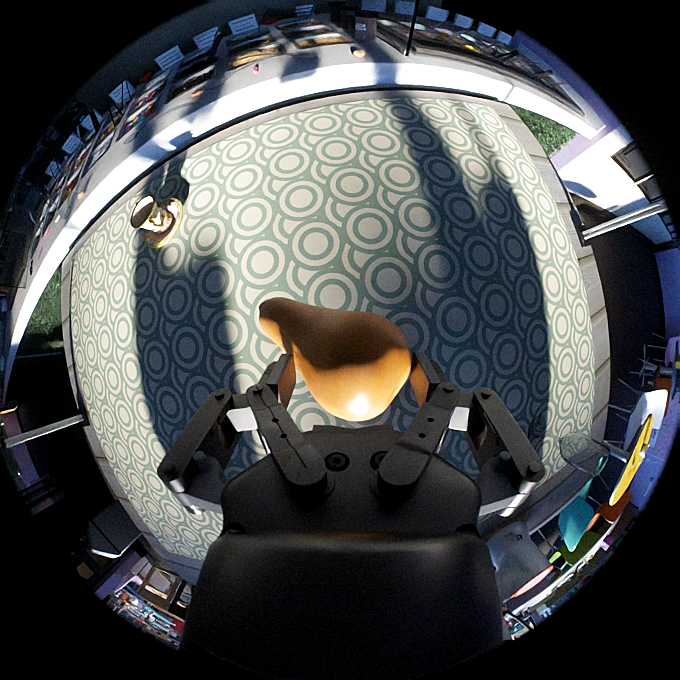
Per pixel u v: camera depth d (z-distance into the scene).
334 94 0.468
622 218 0.179
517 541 0.298
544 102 0.288
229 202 0.385
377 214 0.376
